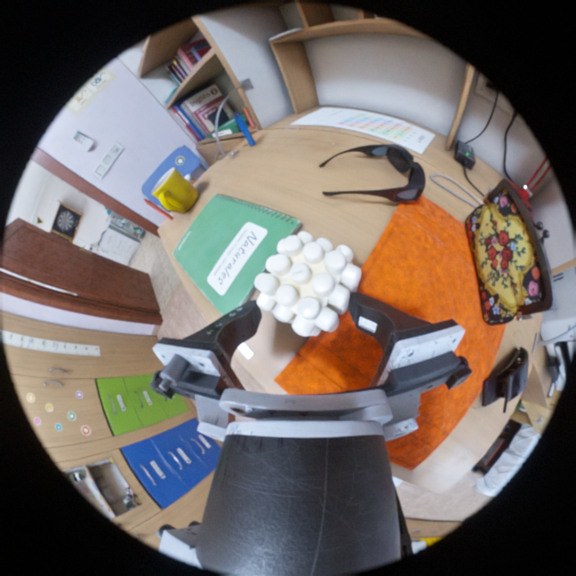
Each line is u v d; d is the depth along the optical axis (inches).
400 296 5.14
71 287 15.94
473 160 3.57
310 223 7.21
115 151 9.99
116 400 17.34
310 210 7.40
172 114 13.33
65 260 15.26
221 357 2.49
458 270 4.39
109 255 62.18
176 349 2.31
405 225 5.62
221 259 7.82
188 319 46.29
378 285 5.51
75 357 12.58
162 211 10.72
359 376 4.93
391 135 7.32
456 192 4.97
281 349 6.21
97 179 10.54
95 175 9.53
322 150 8.57
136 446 12.24
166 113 12.47
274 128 12.04
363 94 7.55
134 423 16.95
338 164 7.78
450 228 4.81
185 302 48.49
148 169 19.93
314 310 3.60
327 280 3.67
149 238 76.41
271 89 8.34
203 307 7.93
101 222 51.72
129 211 22.24
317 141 9.09
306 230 7.18
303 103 11.11
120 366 25.99
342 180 7.36
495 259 2.48
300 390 5.40
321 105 12.17
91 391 12.11
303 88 8.93
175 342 2.50
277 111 11.58
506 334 2.58
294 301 4.02
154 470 10.23
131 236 75.70
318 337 5.74
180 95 8.84
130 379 26.18
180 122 16.33
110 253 62.33
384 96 6.33
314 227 7.09
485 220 2.73
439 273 4.74
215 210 9.22
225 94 14.08
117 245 64.97
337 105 11.14
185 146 20.67
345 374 5.10
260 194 8.80
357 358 5.13
